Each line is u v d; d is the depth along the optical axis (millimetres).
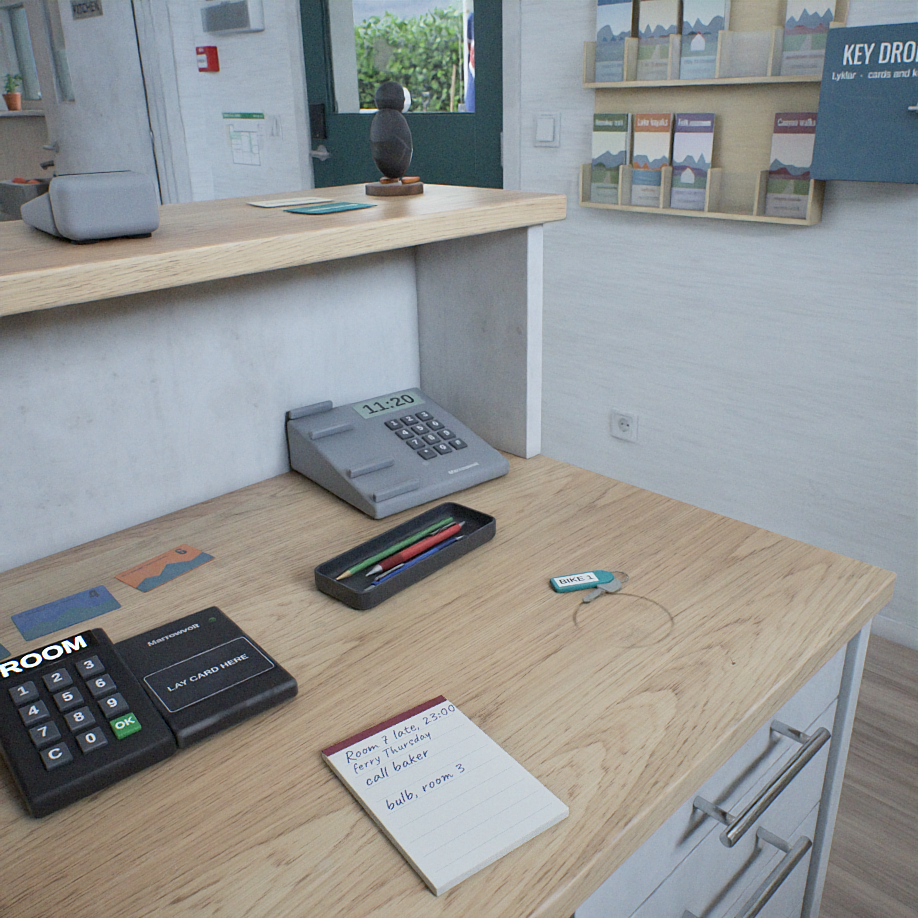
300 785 604
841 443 1977
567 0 2158
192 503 1032
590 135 2221
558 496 1028
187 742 632
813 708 852
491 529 922
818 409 1993
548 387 2571
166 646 728
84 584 865
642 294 2245
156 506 1000
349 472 998
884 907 1364
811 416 2010
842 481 2001
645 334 2273
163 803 592
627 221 2215
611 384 2400
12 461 874
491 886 523
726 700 677
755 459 2146
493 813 567
